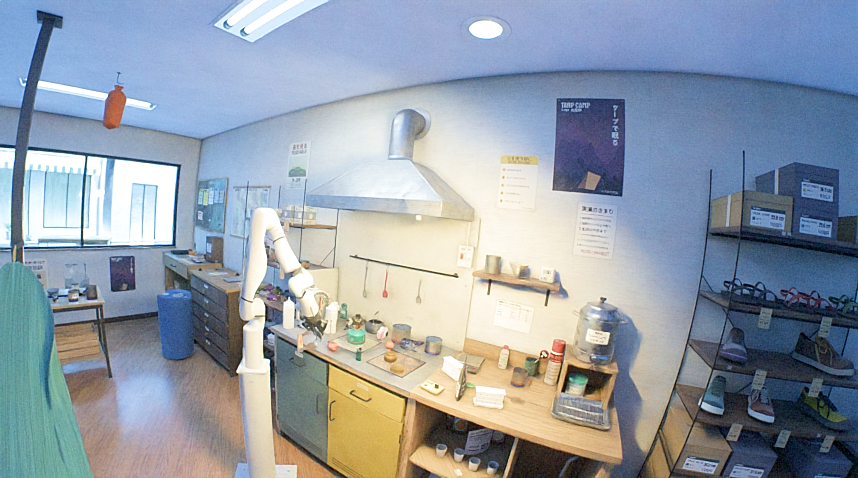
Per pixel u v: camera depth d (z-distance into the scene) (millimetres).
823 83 604
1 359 559
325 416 1586
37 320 761
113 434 1415
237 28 1302
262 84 1989
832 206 524
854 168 576
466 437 1507
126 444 1381
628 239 1275
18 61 1068
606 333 1142
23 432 446
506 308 1620
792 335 787
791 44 555
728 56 811
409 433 1302
